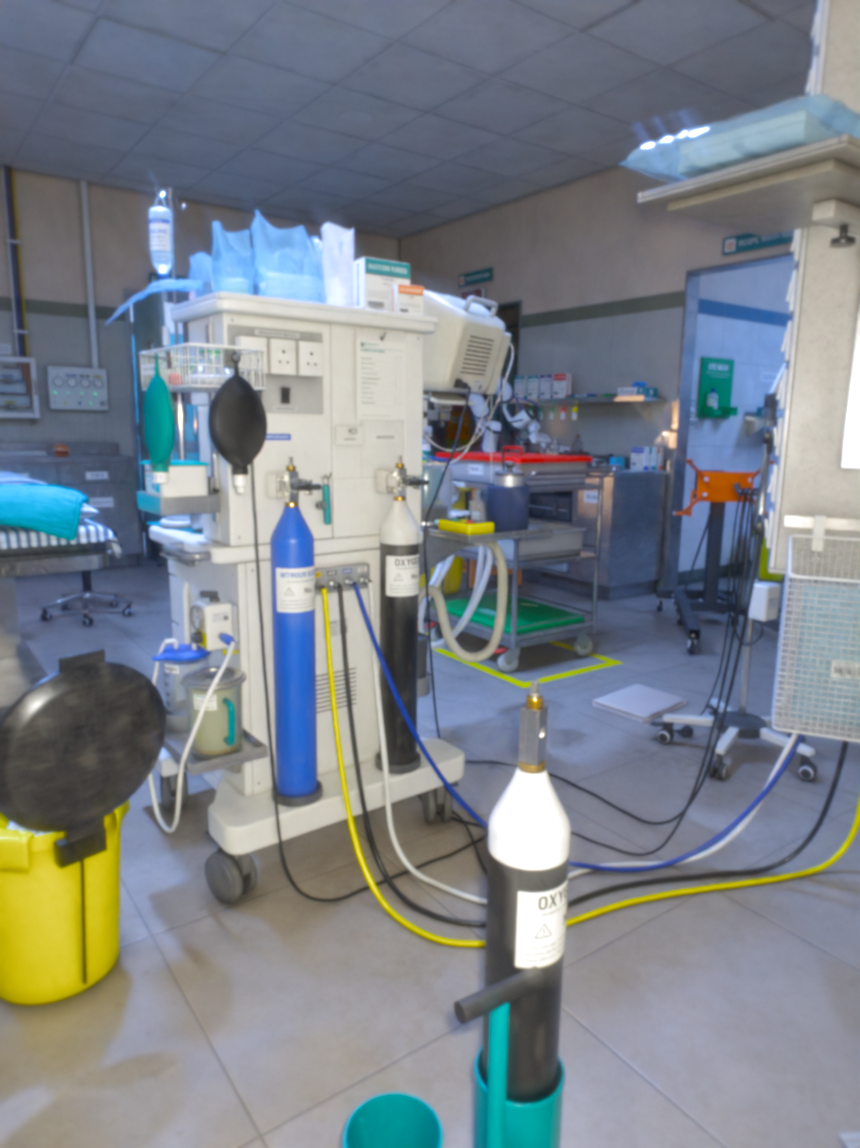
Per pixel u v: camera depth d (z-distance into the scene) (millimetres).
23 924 1453
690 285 4955
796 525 1684
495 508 2087
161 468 1475
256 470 1755
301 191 6019
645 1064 1392
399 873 1958
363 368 1868
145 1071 1360
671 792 2431
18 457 5540
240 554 1758
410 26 3494
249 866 1815
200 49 3718
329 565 1912
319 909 1820
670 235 5016
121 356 6186
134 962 1633
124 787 1441
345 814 1901
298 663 1772
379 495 1971
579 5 3299
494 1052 872
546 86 4091
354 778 1975
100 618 4446
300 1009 1509
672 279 5036
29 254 5711
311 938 1717
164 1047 1413
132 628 4243
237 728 1714
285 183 5824
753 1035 1462
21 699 1275
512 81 4037
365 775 1993
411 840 2128
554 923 934
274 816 1782
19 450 5856
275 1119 1271
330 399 1842
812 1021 1499
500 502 2075
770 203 1417
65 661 1315
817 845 2134
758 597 2572
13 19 3486
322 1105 1298
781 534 1726
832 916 1823
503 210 6266
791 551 1640
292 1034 1447
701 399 5420
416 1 3287
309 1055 1400
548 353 6003
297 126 4697
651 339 5208
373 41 3637
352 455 1903
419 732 2873
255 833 1752
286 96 4266
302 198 6207
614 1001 1543
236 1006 1515
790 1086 1350
